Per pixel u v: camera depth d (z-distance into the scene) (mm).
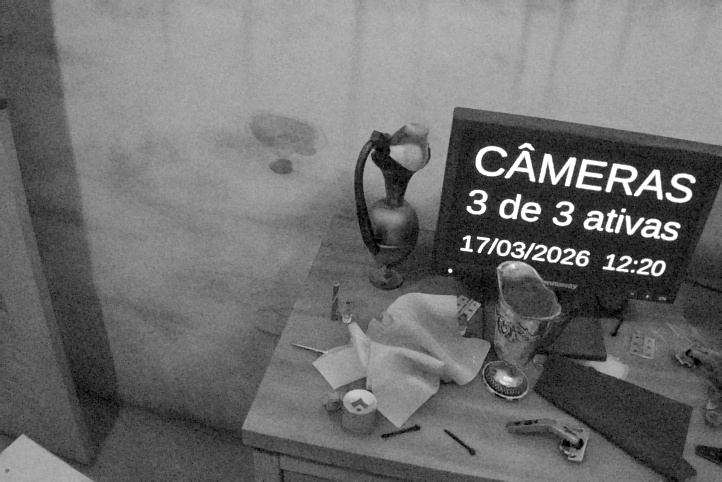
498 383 1022
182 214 1491
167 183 1452
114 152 1434
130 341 1759
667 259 1026
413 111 1256
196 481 1742
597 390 1036
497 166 975
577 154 949
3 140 1187
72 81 1355
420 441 947
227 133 1356
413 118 1264
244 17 1215
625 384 1052
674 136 1181
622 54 1121
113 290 1666
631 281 1057
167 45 1273
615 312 1186
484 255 1064
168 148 1402
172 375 1800
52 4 1265
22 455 1228
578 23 1108
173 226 1514
